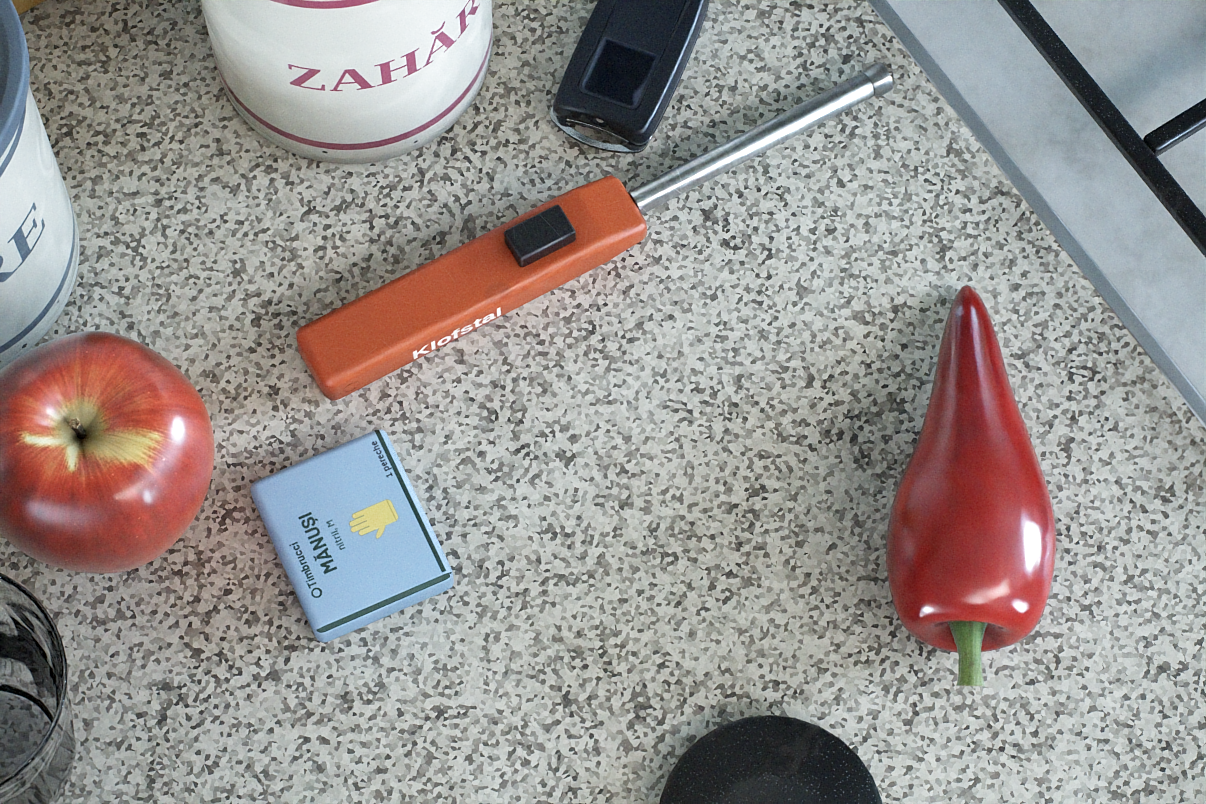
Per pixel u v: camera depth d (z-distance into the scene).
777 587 1.077
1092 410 1.101
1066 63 1.144
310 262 1.121
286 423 1.099
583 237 1.104
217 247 1.124
